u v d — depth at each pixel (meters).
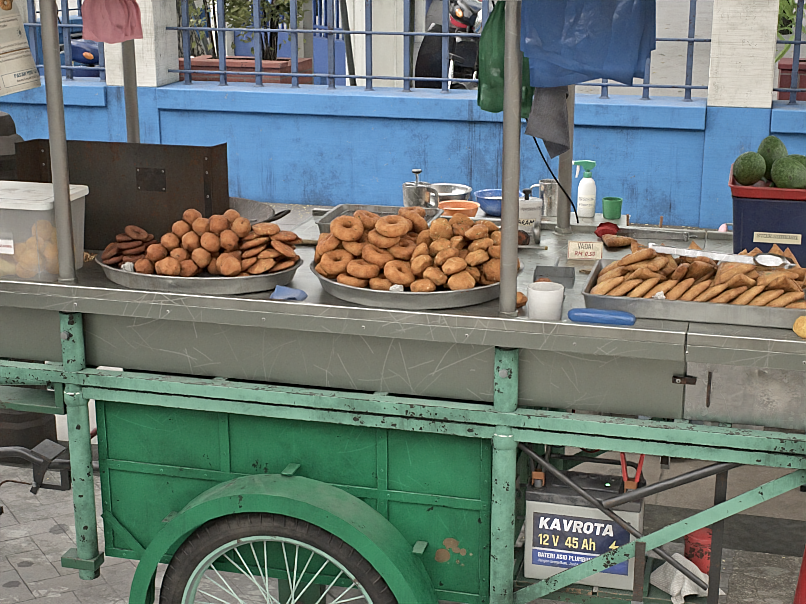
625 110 6.489
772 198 2.878
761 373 2.520
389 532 2.742
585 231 3.311
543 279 2.738
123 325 2.853
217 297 2.686
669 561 2.655
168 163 3.017
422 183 4.803
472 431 2.661
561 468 3.447
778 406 2.529
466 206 4.814
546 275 2.888
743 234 2.921
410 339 2.690
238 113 7.052
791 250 2.906
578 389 2.626
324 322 2.642
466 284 2.638
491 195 4.995
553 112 2.461
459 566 2.804
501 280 2.565
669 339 2.466
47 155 3.092
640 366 2.580
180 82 7.338
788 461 2.510
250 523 2.759
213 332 2.802
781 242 2.903
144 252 2.881
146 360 2.862
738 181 3.001
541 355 2.627
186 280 2.731
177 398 2.817
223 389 2.773
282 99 6.930
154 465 2.926
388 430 2.761
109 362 2.887
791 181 2.847
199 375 3.017
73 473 2.931
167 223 3.058
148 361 2.862
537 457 2.669
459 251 2.712
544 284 2.604
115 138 7.265
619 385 2.602
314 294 2.760
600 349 2.509
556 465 3.440
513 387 2.614
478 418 2.642
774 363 2.431
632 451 2.585
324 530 2.730
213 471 2.891
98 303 2.764
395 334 2.609
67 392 2.875
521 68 2.453
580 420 2.587
